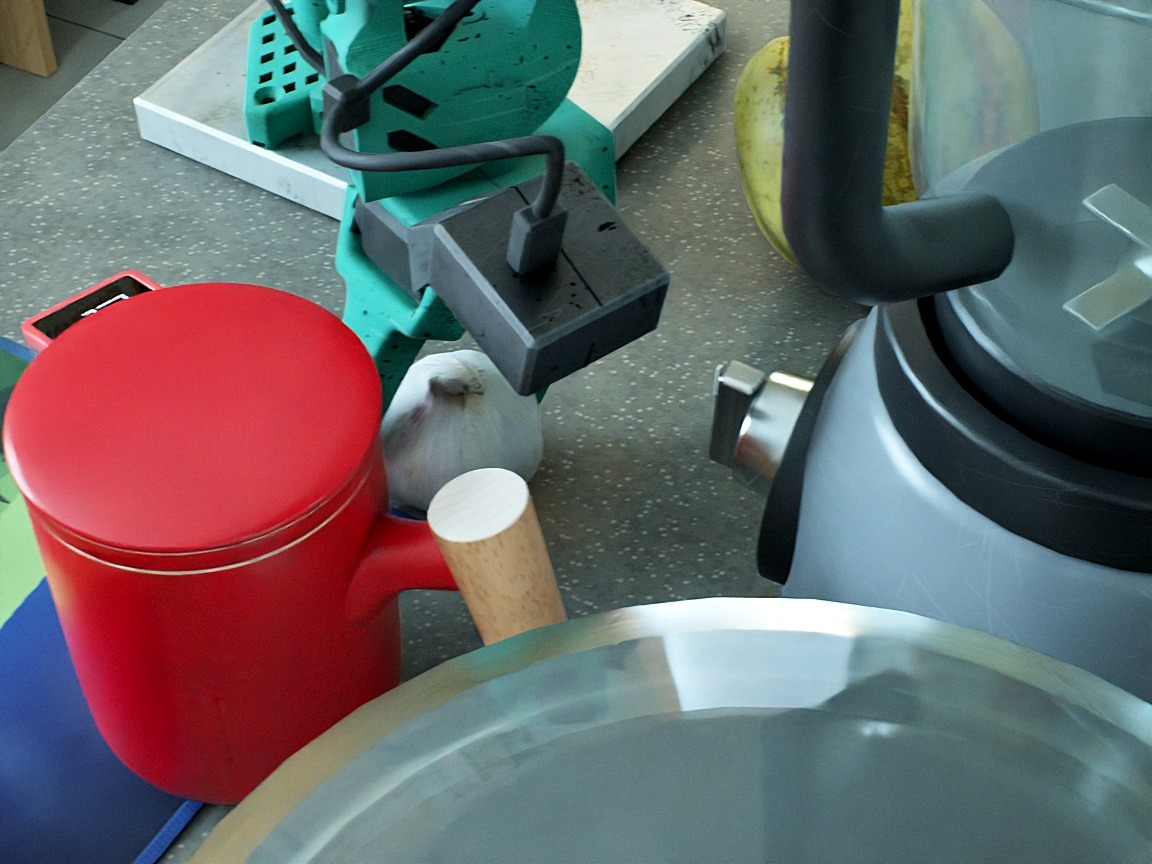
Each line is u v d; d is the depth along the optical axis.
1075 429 0.461
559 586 0.637
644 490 0.662
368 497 0.525
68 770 0.594
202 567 0.498
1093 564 0.468
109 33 2.377
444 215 0.559
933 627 0.394
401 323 0.596
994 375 0.470
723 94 0.795
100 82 0.807
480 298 0.526
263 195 0.761
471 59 0.561
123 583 0.506
